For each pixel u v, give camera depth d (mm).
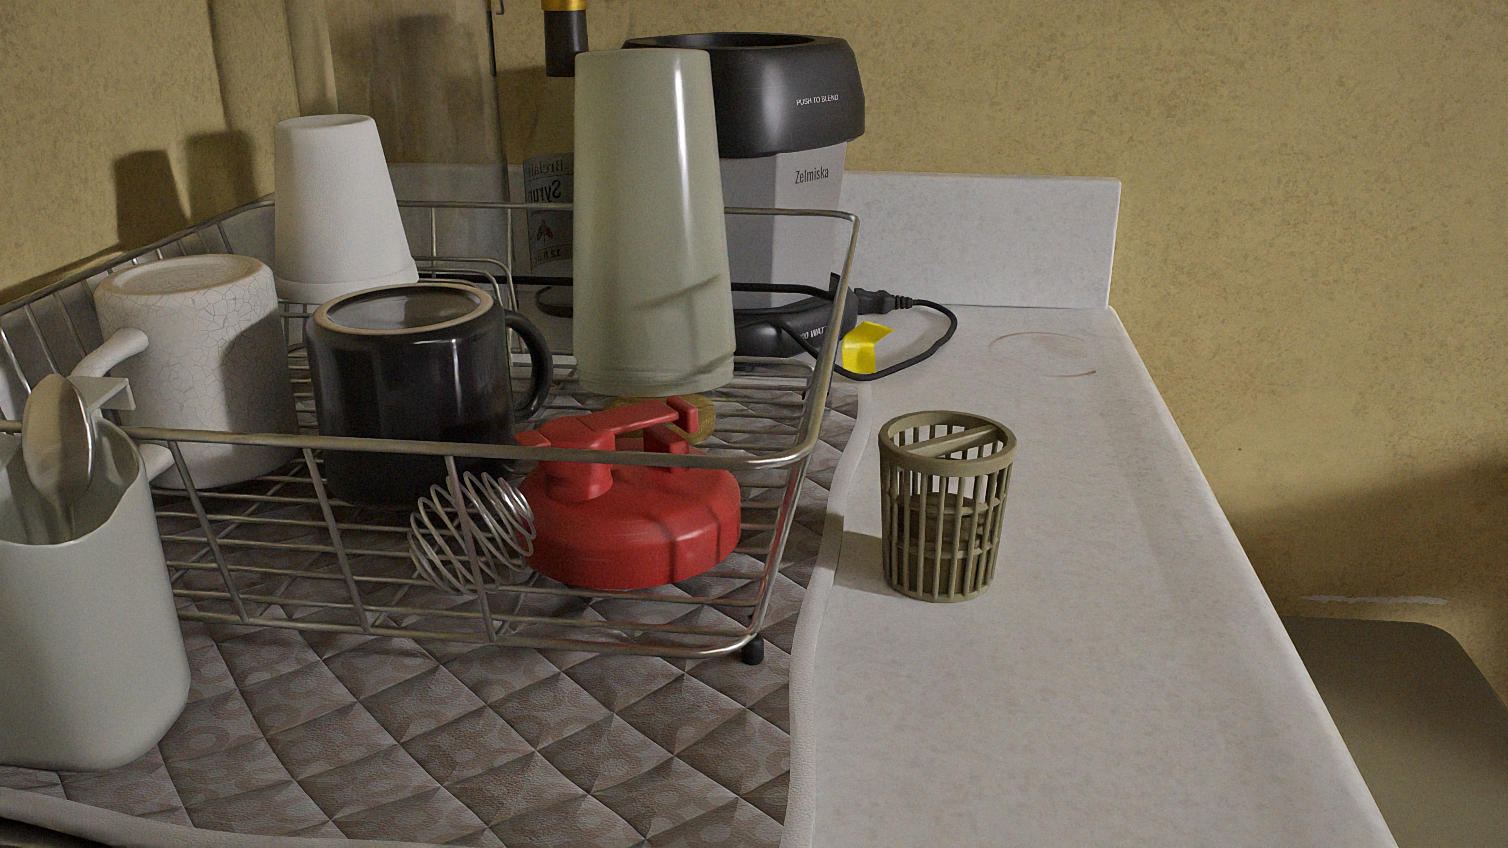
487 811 374
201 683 449
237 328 535
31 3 594
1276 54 841
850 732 430
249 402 548
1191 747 420
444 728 424
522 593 468
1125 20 844
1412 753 809
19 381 573
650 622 490
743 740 413
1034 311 910
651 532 462
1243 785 400
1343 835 375
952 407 725
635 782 395
